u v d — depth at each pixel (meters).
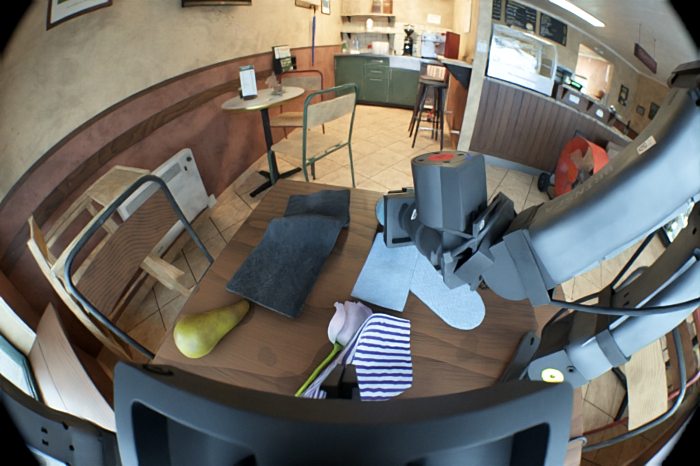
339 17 3.027
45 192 0.412
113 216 0.852
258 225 0.487
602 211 0.091
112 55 0.547
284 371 0.278
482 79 1.742
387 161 2.246
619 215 0.081
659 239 1.372
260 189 1.843
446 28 2.874
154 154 1.057
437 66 2.991
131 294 0.999
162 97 0.983
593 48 1.858
